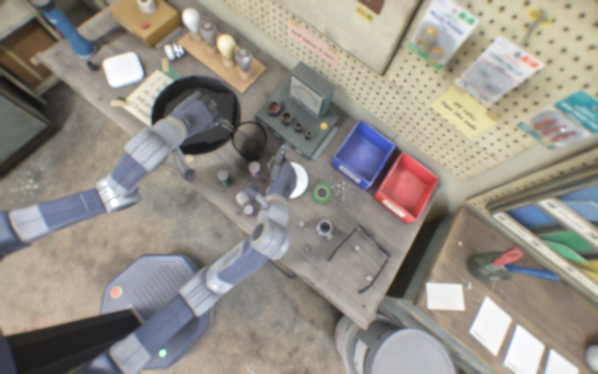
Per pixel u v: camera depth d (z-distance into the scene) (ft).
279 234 1.863
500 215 2.632
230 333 5.020
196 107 2.240
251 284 5.317
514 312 2.861
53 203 2.195
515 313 2.860
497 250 3.044
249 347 4.995
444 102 2.264
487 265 2.693
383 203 2.940
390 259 2.848
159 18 3.151
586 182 1.884
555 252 2.544
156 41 3.195
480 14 1.646
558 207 2.134
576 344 2.851
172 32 3.298
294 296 5.359
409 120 2.681
